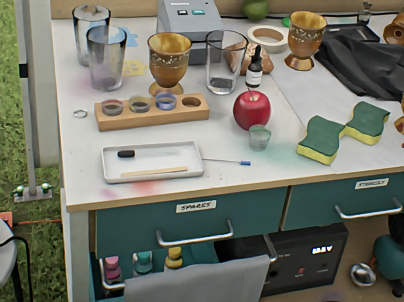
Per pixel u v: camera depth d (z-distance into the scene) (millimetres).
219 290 1082
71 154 1005
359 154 1102
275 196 1041
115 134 1067
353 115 1170
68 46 1320
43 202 1912
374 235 1691
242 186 996
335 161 1075
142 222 977
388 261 1477
